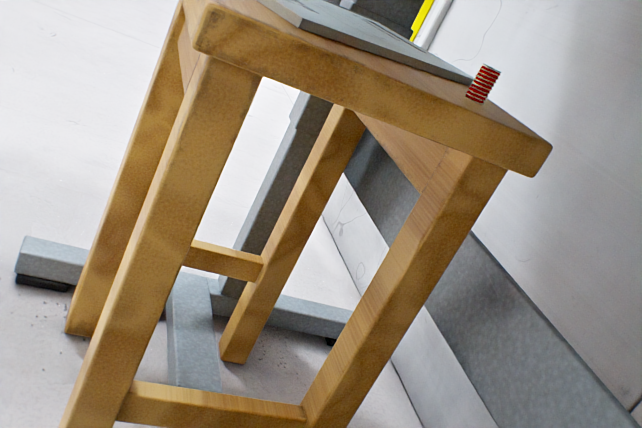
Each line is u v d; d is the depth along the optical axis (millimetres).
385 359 497
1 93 1175
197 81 356
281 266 724
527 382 406
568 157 731
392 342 490
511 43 893
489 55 934
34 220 864
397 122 379
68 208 928
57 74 1385
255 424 511
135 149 612
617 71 700
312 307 894
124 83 1525
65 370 654
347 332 506
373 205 664
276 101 2009
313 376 829
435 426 809
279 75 346
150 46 1931
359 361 492
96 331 446
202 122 363
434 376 839
